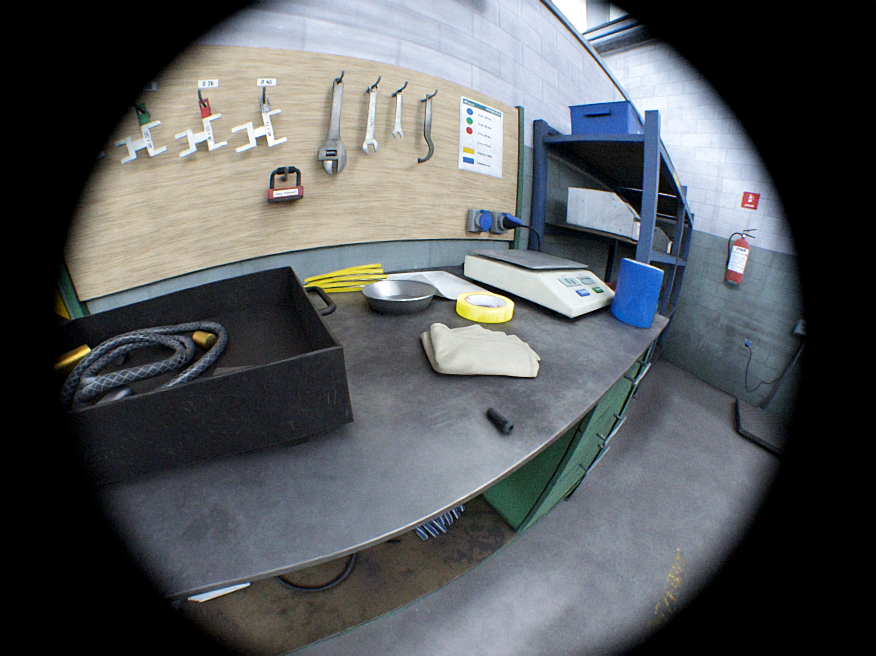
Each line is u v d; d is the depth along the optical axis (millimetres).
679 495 810
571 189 924
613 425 785
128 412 103
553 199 1124
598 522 819
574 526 830
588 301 526
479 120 736
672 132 1420
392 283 599
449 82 618
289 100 437
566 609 507
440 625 509
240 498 144
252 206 520
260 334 366
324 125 521
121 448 102
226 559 97
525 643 428
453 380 318
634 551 640
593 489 993
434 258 910
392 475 192
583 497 963
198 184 410
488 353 341
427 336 390
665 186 976
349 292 624
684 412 1387
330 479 181
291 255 655
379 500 169
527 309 561
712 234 1450
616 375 325
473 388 304
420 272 829
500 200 928
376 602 479
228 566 94
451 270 878
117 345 221
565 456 532
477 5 505
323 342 251
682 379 1802
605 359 368
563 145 935
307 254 680
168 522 102
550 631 449
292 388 182
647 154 545
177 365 232
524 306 578
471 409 271
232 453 166
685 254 1713
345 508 159
